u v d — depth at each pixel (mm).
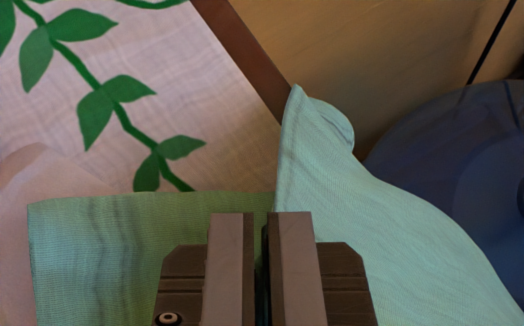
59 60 236
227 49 235
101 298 200
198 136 227
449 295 200
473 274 218
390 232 194
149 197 208
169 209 207
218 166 225
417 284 193
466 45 927
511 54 1035
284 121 195
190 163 225
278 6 645
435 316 188
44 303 200
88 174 221
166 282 130
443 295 198
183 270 133
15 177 220
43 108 232
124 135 228
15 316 206
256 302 138
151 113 230
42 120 231
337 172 197
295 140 191
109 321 199
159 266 202
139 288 200
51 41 238
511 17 928
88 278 200
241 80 231
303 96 222
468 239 235
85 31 238
